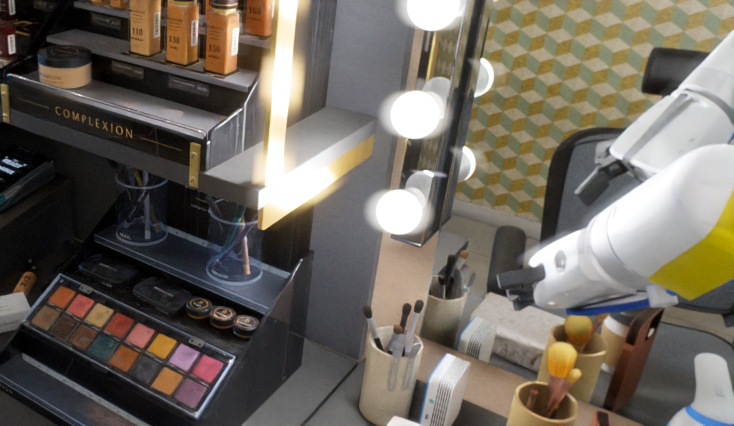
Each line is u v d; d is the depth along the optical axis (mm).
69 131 918
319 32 929
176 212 1155
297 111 943
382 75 956
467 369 995
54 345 1042
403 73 942
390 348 960
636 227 569
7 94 964
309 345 1165
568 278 661
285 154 863
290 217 1030
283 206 835
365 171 1016
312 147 883
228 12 850
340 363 1128
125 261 1131
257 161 844
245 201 792
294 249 1044
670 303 600
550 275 688
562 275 669
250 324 980
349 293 1100
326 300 1129
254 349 971
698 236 516
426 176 918
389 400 992
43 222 1340
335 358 1139
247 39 882
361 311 1098
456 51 847
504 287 732
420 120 833
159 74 914
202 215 1125
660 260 564
